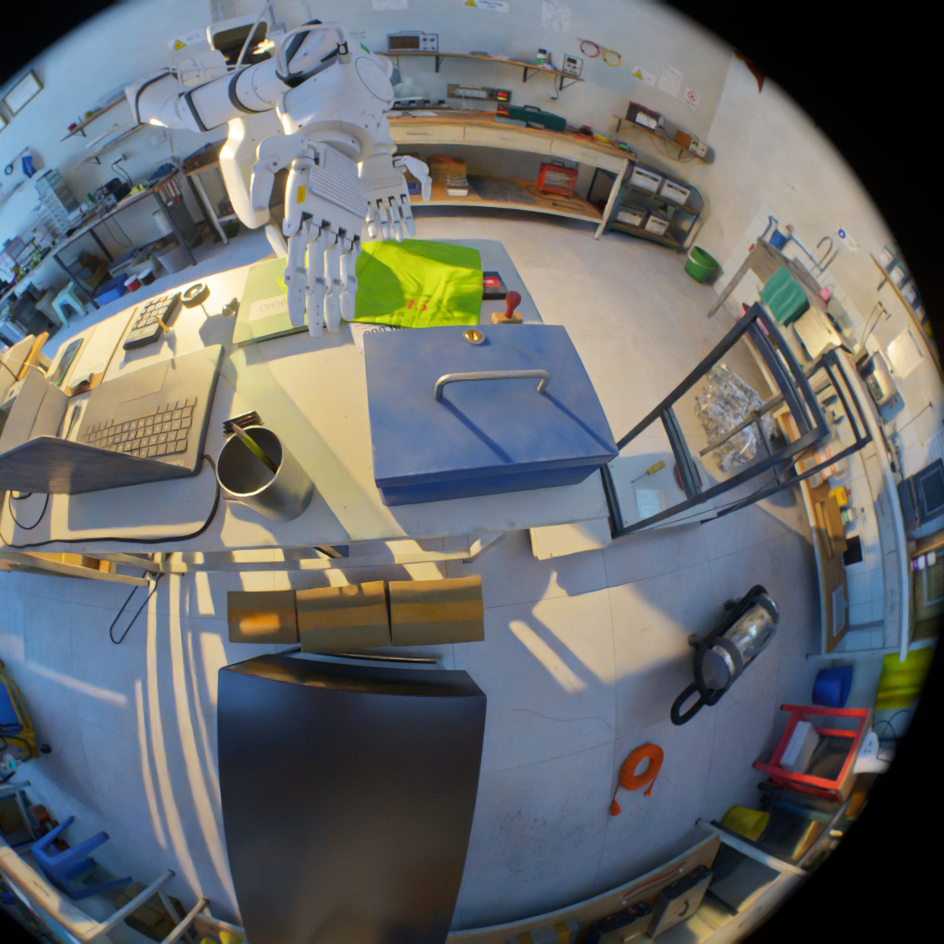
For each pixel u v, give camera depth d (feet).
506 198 5.143
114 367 1.639
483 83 3.214
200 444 1.315
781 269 2.087
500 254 1.709
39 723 2.830
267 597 3.155
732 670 2.058
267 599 3.148
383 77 0.455
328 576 3.583
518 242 5.455
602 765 2.616
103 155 3.012
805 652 2.375
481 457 0.949
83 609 3.544
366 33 2.000
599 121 3.445
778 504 3.350
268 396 1.424
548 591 3.377
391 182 1.217
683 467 2.120
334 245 0.737
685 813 2.019
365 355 1.095
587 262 5.244
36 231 3.389
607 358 4.354
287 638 3.017
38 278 5.280
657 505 3.211
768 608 2.220
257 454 0.967
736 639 2.237
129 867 1.966
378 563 3.112
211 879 2.145
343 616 2.691
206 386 1.410
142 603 3.559
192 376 1.443
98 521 1.288
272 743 1.720
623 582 3.323
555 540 3.233
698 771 2.261
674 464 3.359
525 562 3.499
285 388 1.431
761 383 4.180
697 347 4.459
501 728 2.934
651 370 4.268
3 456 0.528
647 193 4.280
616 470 3.385
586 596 3.318
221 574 3.646
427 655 3.258
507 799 2.619
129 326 1.773
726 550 3.267
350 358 1.462
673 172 3.980
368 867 1.362
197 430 1.331
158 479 1.289
